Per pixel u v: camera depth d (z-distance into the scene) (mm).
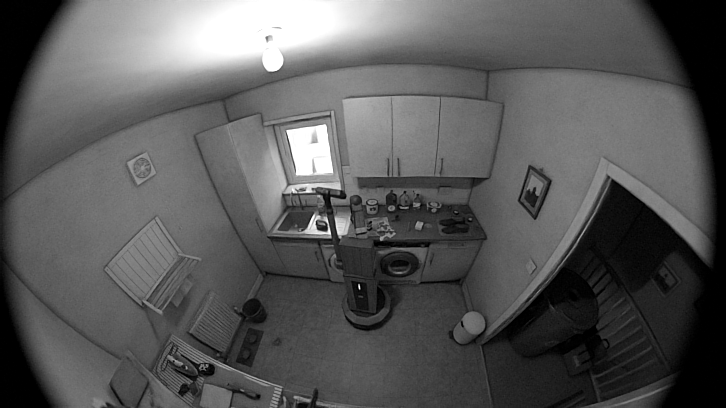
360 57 1078
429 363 1495
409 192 2153
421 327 1839
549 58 453
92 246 495
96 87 155
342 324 1974
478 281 1760
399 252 1960
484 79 1317
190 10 164
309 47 702
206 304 1428
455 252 1863
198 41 302
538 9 174
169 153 1141
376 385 1389
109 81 183
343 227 2011
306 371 1532
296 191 2200
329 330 1920
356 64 1354
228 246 1937
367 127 1485
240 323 1944
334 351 1713
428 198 2166
